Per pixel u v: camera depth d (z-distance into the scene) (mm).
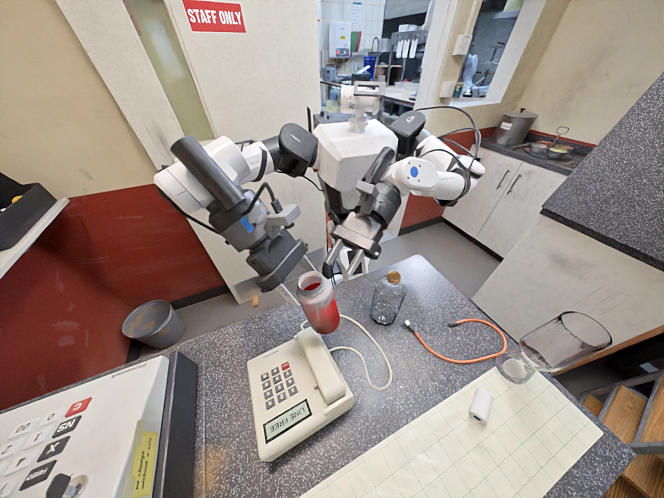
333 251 450
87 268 1210
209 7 733
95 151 922
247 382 496
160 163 910
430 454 404
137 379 379
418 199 2063
